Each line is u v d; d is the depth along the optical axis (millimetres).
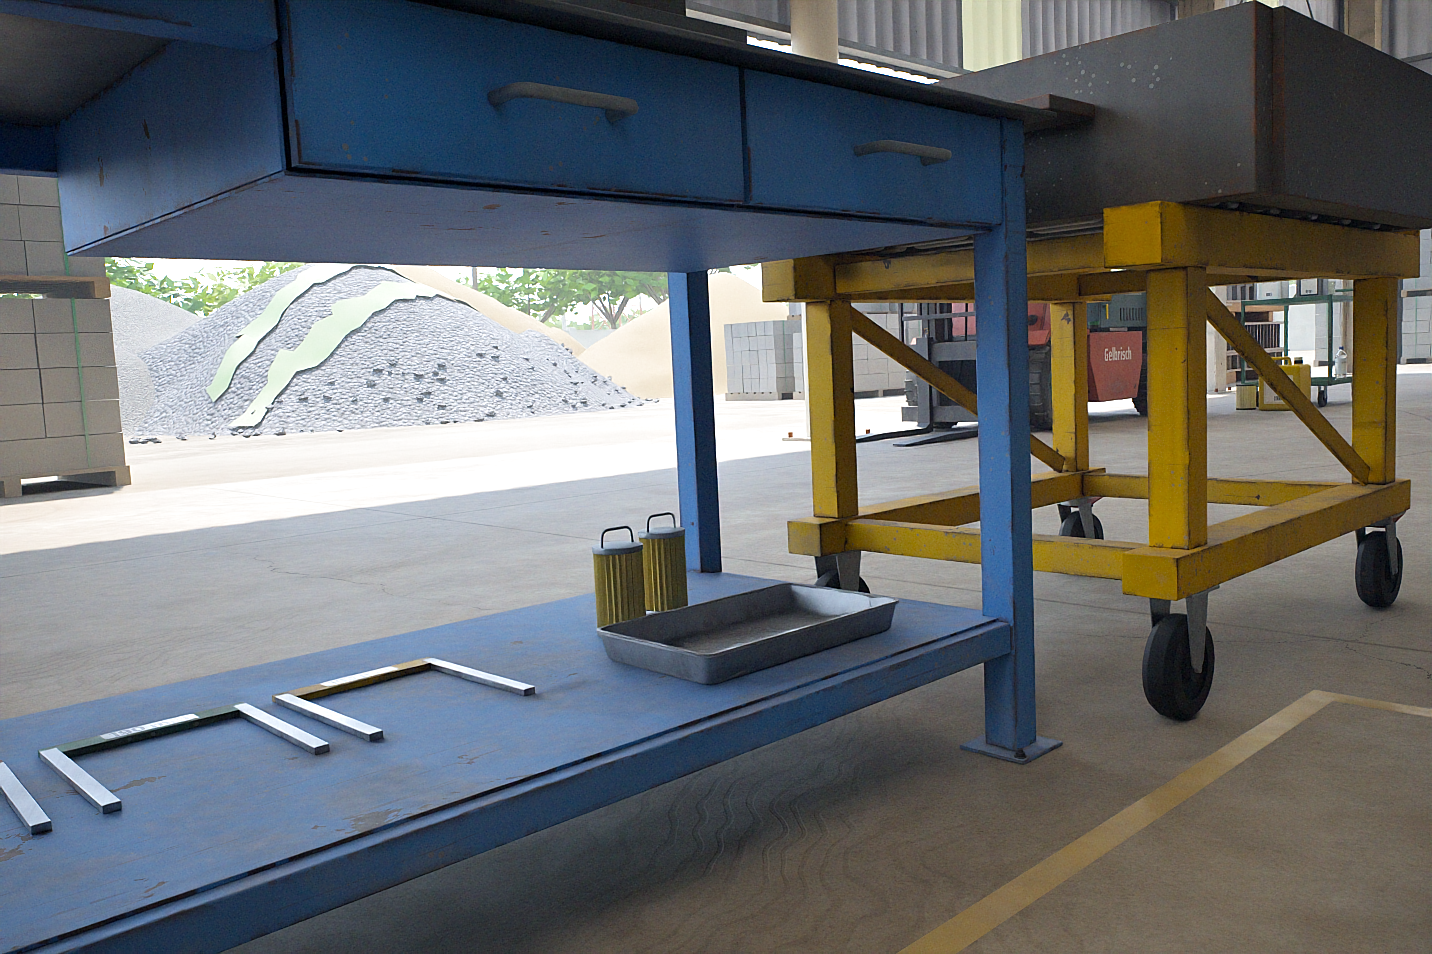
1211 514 3505
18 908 789
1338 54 1561
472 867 1244
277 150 825
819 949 1038
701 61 1074
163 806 968
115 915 772
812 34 7107
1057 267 1676
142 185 1044
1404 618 2131
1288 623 2134
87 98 1133
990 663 1522
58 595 3038
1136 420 7902
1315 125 1513
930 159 1302
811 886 1162
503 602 2670
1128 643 2045
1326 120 1540
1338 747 1483
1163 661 1570
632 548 1484
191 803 972
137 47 972
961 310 7830
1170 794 1354
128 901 792
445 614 2566
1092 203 1578
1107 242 1505
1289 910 1068
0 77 1044
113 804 961
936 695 1789
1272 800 1324
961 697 1773
